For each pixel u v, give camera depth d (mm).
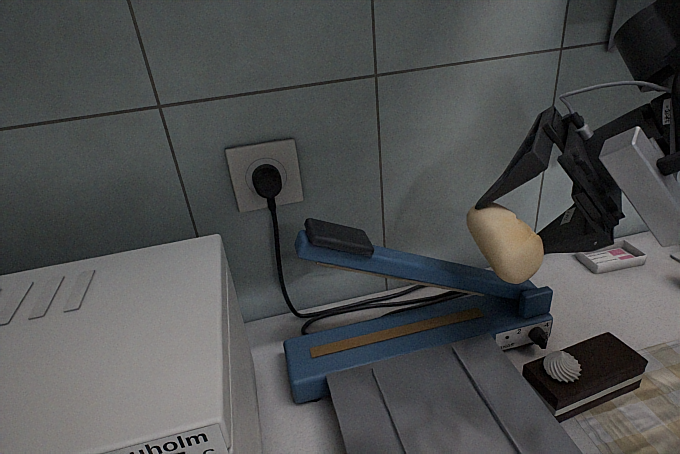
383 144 581
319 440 481
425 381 480
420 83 555
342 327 567
